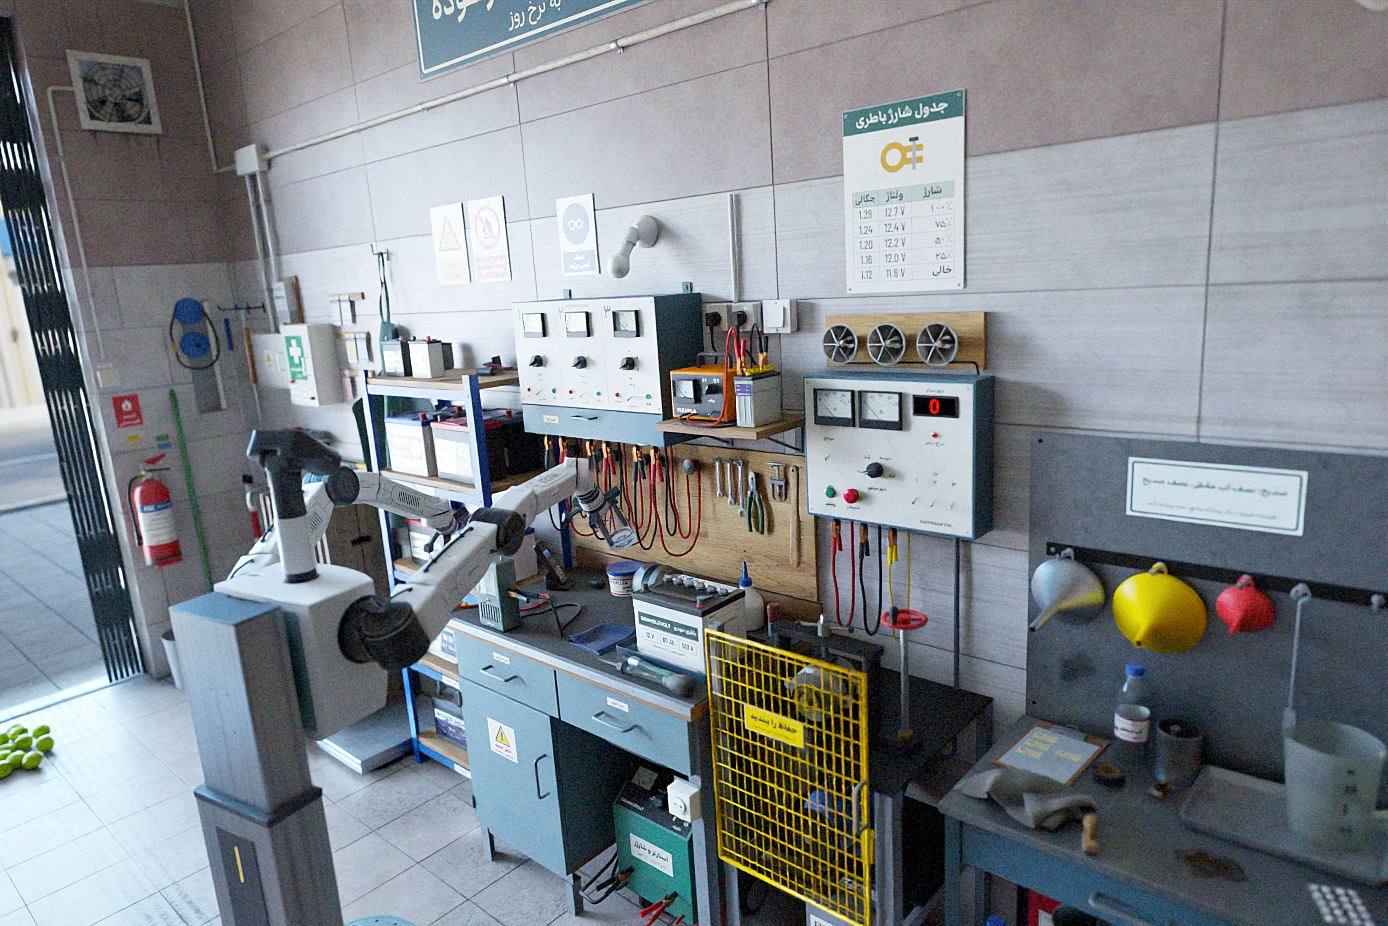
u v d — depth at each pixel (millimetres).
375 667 1787
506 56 2796
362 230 3585
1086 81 1708
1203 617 1734
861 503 2130
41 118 3834
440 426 2938
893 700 2126
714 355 2306
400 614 1681
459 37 2919
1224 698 1759
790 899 2587
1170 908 1493
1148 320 1721
